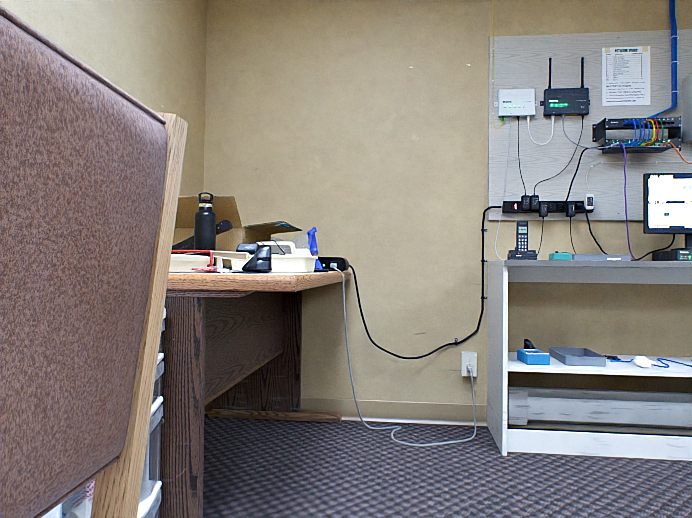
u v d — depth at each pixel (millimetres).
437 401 2521
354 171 2592
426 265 2542
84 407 424
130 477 521
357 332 2572
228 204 1907
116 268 439
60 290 373
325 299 2594
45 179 335
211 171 2675
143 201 475
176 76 2350
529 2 2516
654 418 2347
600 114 2449
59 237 360
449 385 2516
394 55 2584
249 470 1913
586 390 2411
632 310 2431
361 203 2585
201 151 2645
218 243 1997
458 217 2530
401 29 2583
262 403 2557
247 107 2662
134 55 1986
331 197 2602
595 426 2433
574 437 2113
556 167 2466
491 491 1756
